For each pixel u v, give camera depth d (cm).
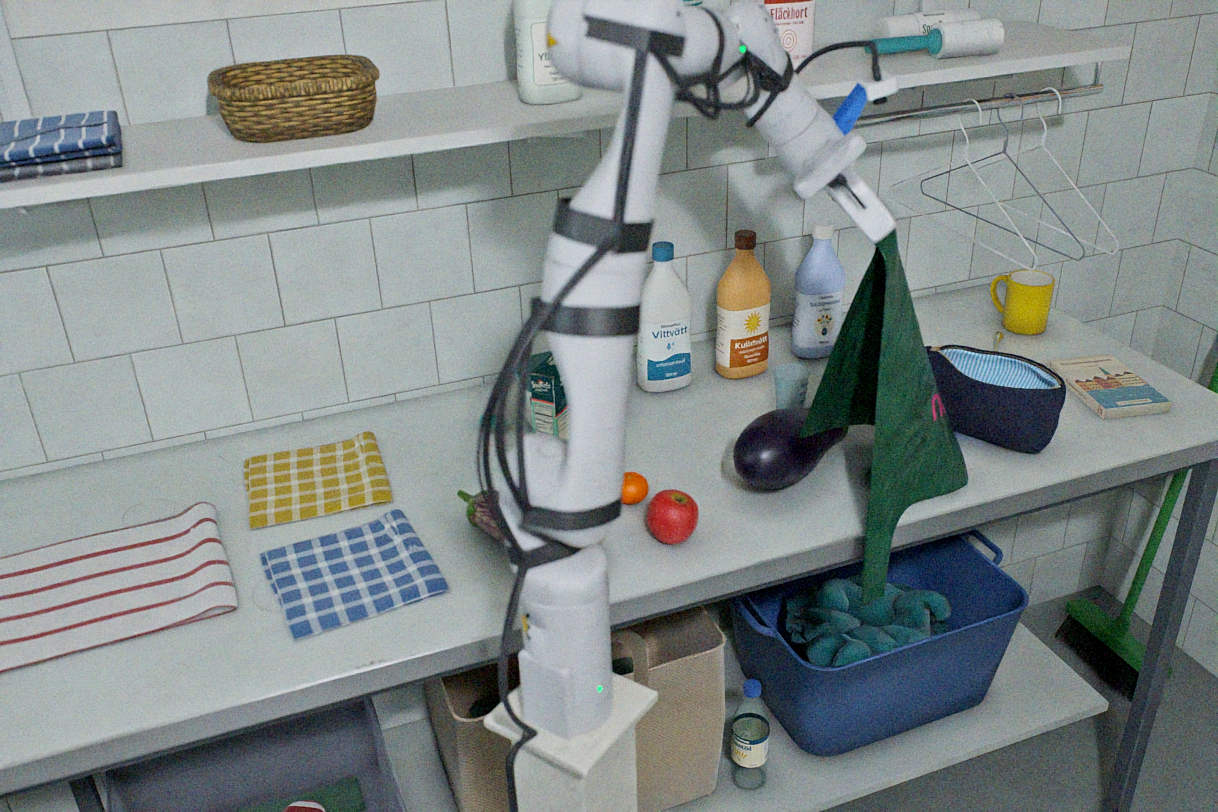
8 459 168.1
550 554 110.2
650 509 147.2
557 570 111.1
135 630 136.0
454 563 146.6
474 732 170.1
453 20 163.0
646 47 90.8
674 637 208.0
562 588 110.3
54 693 127.5
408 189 171.8
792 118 125.8
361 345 180.5
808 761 204.4
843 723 199.3
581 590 110.8
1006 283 202.2
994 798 223.5
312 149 138.0
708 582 142.6
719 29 111.0
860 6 185.6
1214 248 228.2
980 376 173.5
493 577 143.7
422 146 142.0
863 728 202.9
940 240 213.7
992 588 213.7
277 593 141.9
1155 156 223.9
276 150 138.2
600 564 112.9
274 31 154.9
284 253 169.3
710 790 197.5
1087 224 225.5
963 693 209.7
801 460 150.6
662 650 215.5
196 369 172.4
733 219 195.1
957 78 166.4
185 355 170.8
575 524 104.3
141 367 169.2
